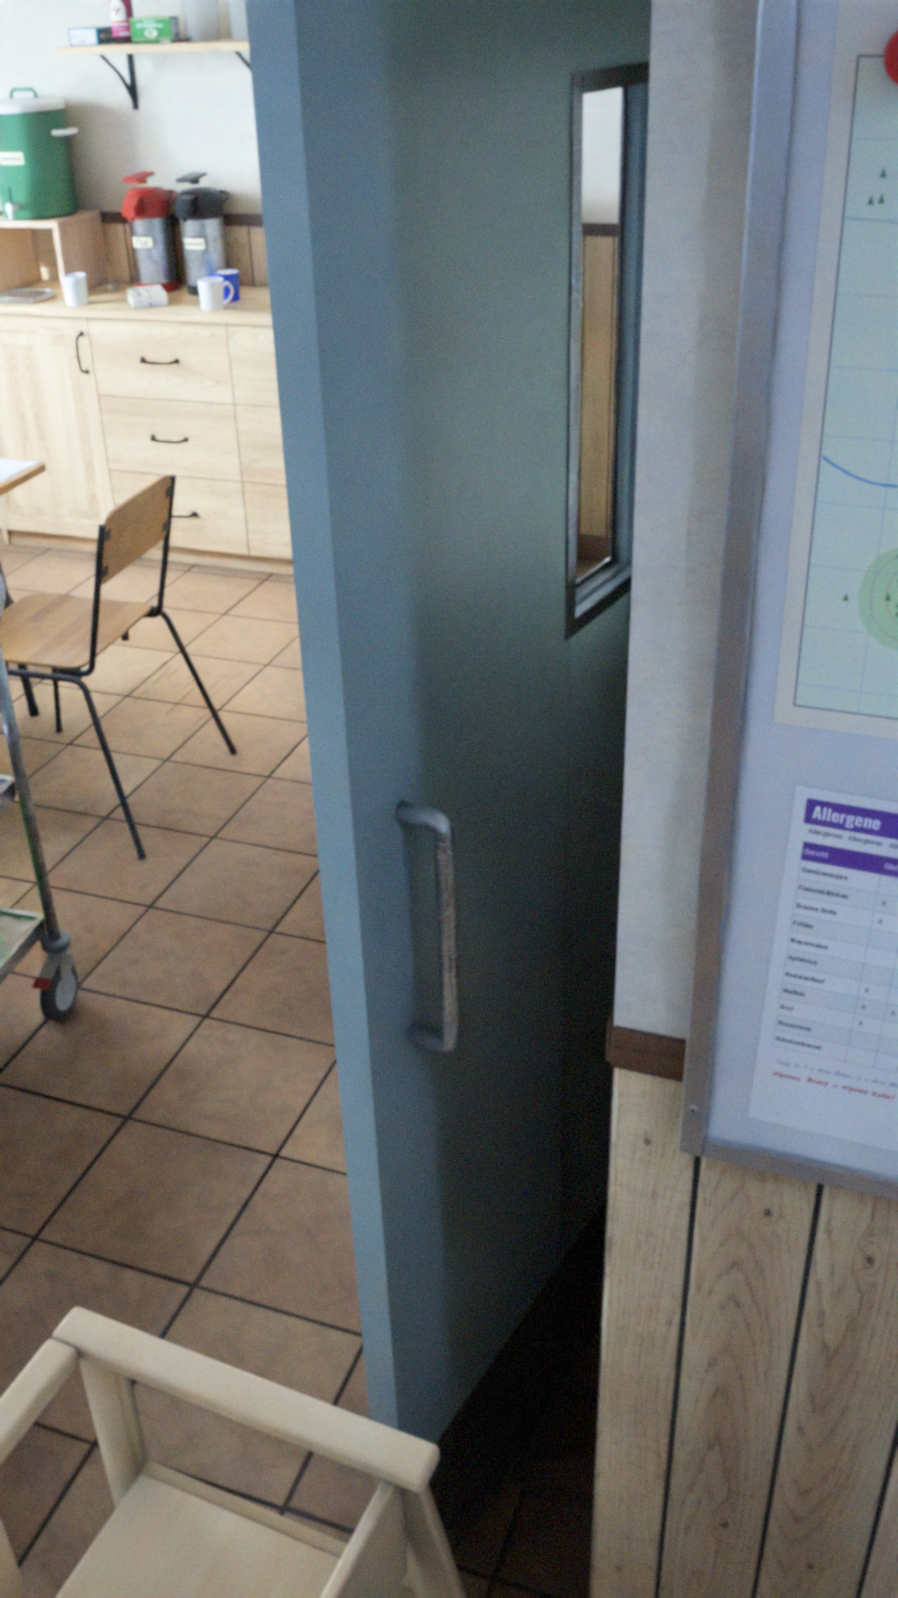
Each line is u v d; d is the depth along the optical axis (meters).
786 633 0.882
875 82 0.717
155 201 4.682
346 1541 1.900
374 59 0.951
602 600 1.488
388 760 1.200
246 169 4.686
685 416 0.853
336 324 0.989
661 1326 1.259
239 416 4.642
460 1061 1.478
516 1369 1.879
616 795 1.669
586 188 4.346
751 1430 1.287
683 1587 1.447
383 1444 1.191
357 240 0.985
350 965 1.260
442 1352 1.640
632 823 1.009
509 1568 1.861
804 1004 1.015
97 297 4.814
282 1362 2.152
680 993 1.068
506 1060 1.584
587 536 4.908
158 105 4.680
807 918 0.979
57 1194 2.464
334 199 0.953
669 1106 1.128
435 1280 1.568
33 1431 2.057
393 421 1.080
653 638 0.933
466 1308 1.670
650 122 0.779
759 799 0.947
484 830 1.391
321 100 0.915
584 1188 1.933
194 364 4.605
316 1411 1.221
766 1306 1.201
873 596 0.851
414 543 1.149
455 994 1.303
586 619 1.465
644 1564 1.450
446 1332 1.635
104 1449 1.429
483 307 1.149
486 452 1.212
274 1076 2.712
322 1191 2.454
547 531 1.347
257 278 4.865
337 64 0.920
